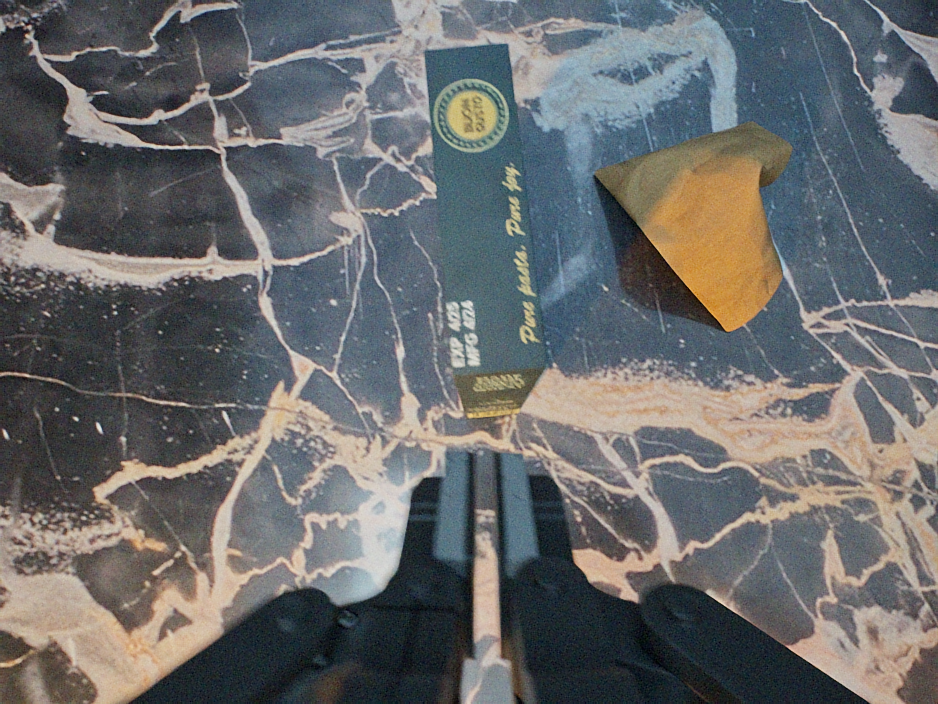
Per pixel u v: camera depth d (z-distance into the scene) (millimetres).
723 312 406
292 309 423
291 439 404
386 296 424
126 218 436
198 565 389
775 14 469
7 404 410
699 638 83
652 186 399
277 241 433
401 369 414
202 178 443
